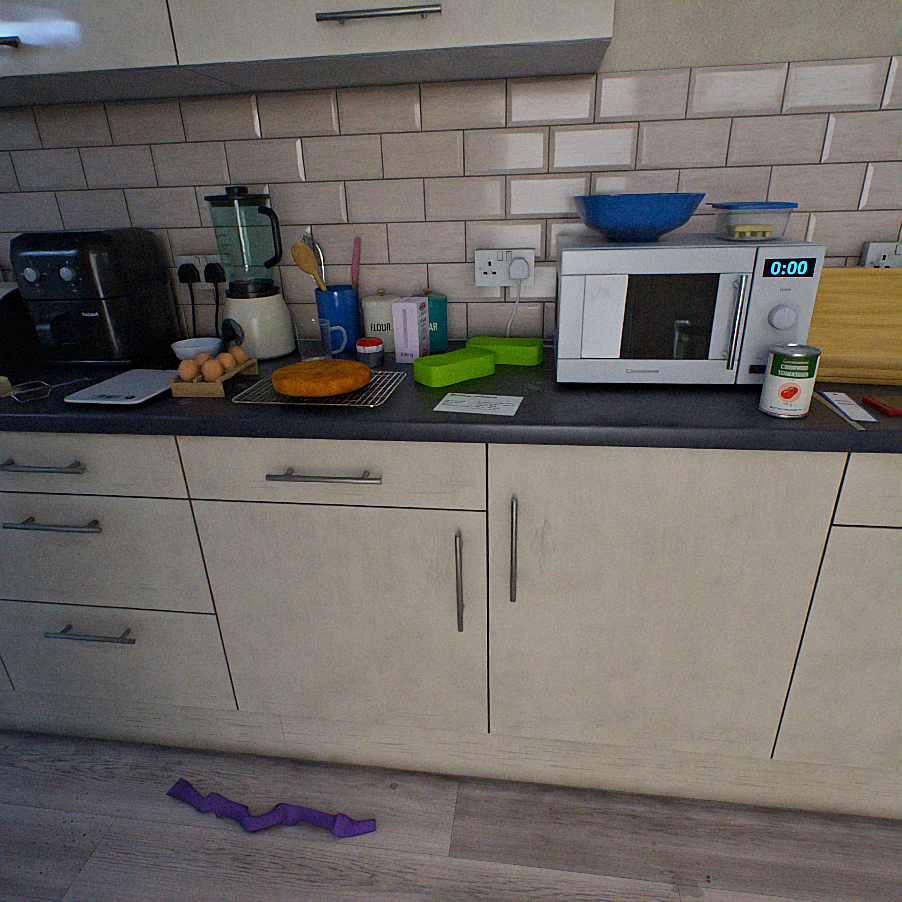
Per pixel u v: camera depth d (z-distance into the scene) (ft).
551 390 3.891
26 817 4.460
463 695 4.307
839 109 4.234
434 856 4.110
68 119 4.959
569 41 3.414
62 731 5.125
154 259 4.887
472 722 4.401
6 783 4.728
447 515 3.730
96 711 4.962
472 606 3.982
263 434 3.602
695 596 3.720
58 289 4.453
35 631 4.642
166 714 4.859
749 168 4.451
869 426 3.166
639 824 4.274
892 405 3.357
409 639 4.168
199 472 3.852
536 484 3.562
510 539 3.737
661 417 3.380
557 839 4.193
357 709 4.507
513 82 4.431
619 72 4.324
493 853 4.117
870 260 4.489
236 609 4.274
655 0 4.144
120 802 4.549
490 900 3.845
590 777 4.497
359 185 4.858
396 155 4.732
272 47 3.590
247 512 3.925
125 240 4.579
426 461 3.600
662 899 3.821
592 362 3.807
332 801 4.506
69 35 3.714
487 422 3.392
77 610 4.491
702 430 3.229
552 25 3.360
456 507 3.698
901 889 3.833
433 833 4.258
